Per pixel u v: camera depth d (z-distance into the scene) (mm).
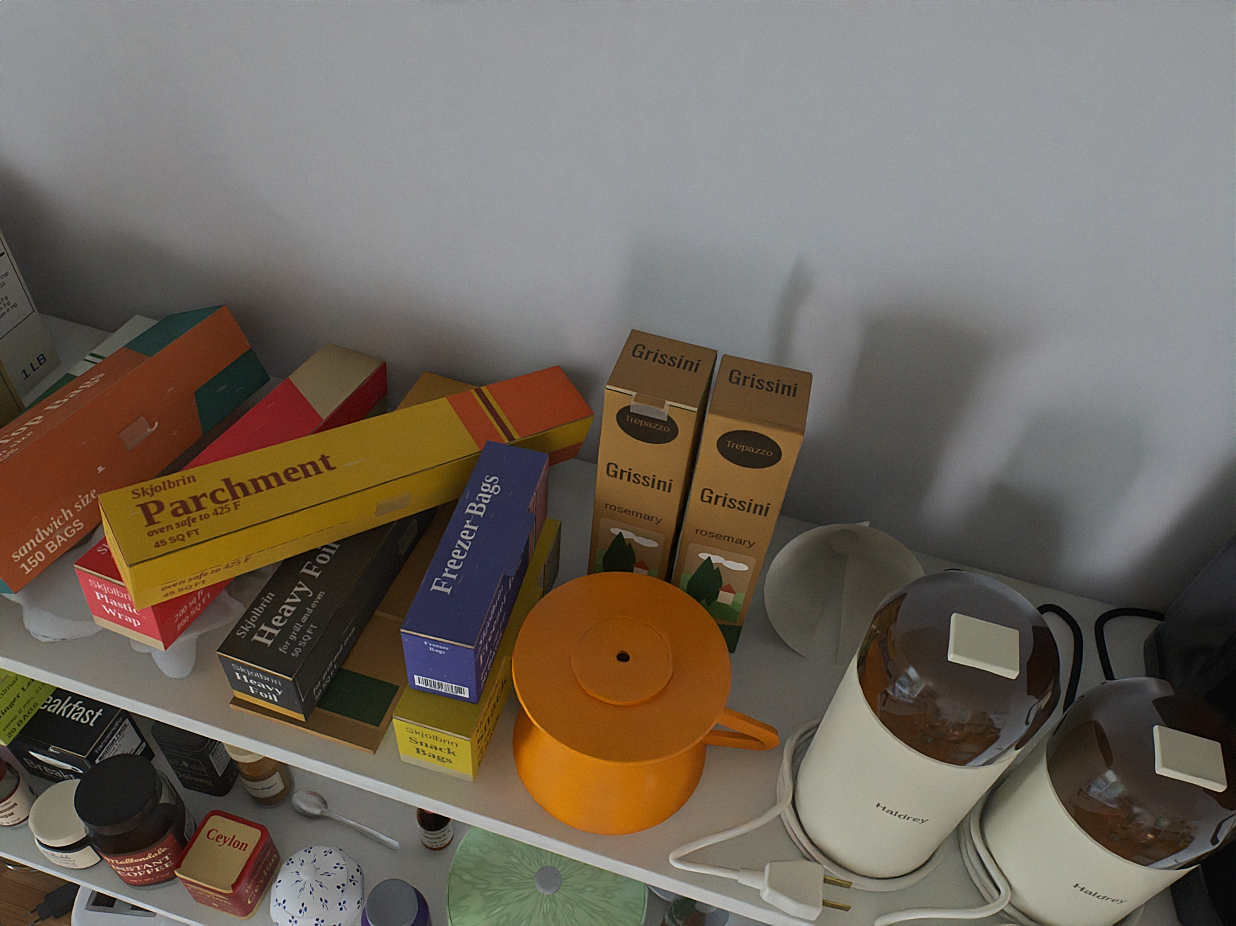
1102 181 496
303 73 589
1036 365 584
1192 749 443
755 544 563
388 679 608
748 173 550
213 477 545
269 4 562
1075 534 670
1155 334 547
